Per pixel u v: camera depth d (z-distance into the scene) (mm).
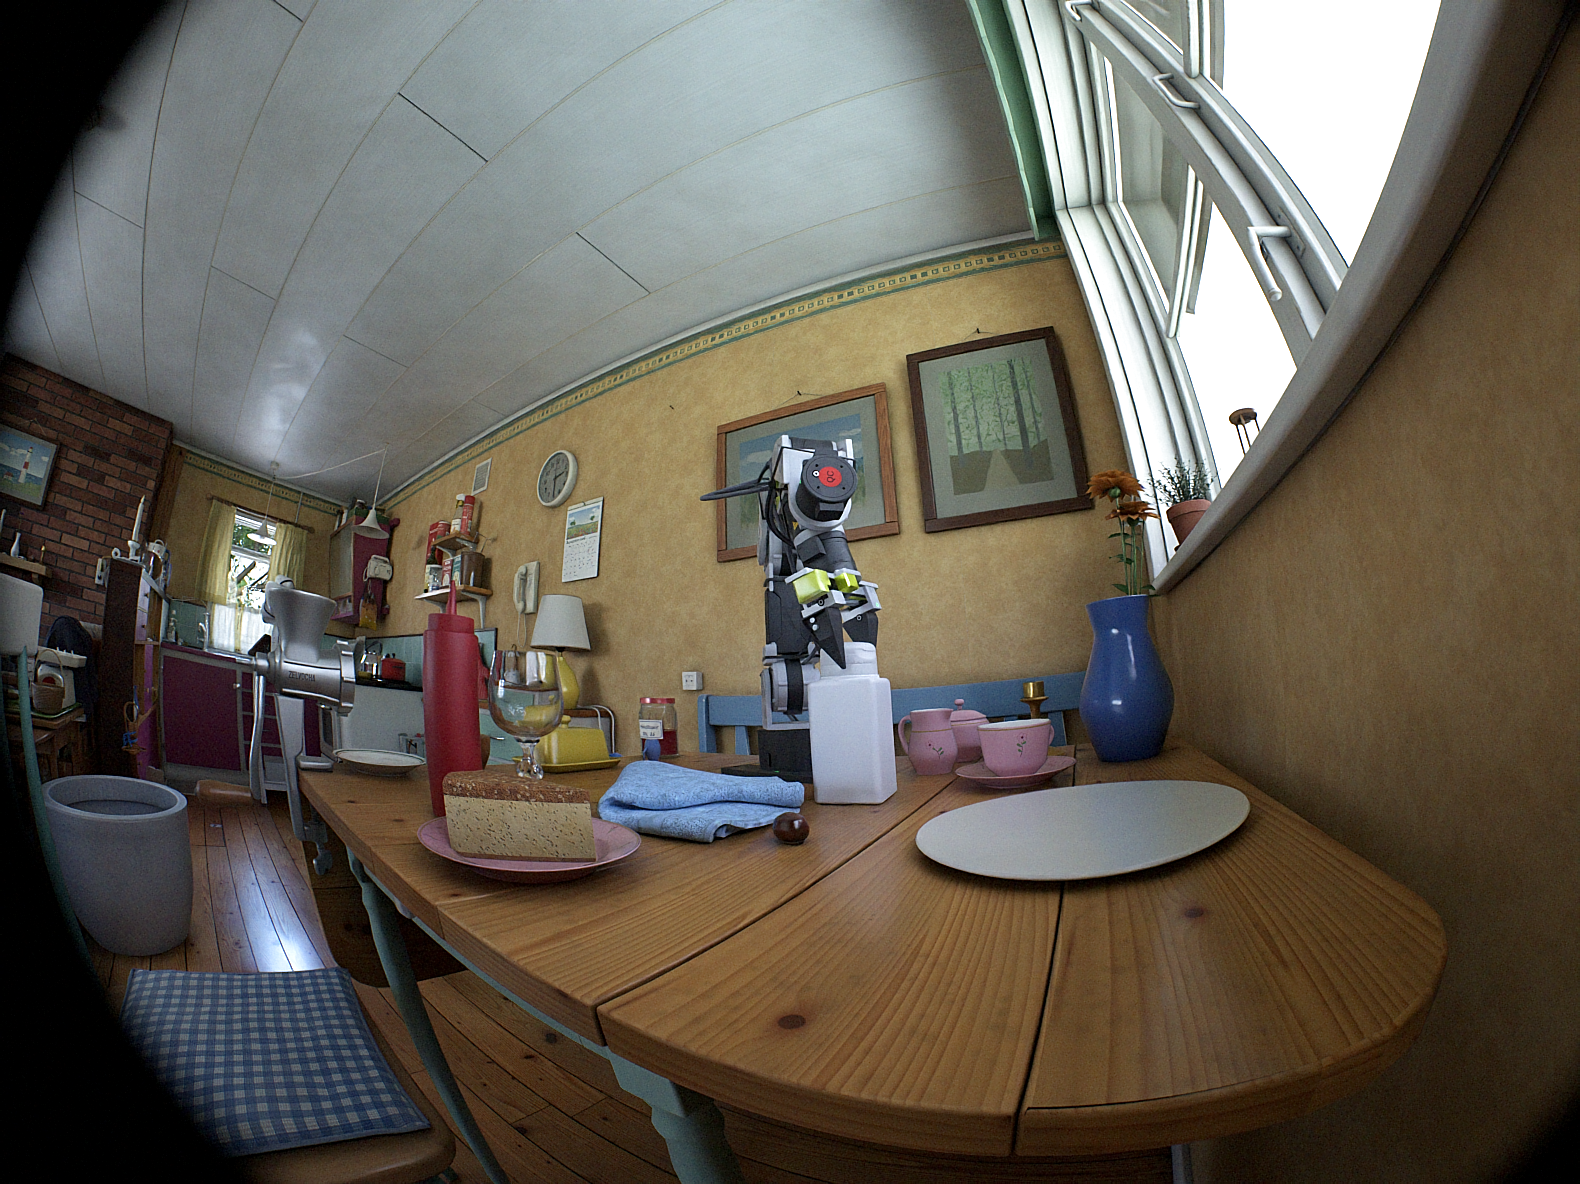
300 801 284
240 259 676
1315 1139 100
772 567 784
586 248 1396
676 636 1635
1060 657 1255
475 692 369
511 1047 594
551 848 264
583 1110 473
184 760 899
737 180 1261
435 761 320
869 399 1548
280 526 2165
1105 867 235
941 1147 78
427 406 2016
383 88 536
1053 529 1326
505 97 765
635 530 1789
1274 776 402
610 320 1777
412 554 2503
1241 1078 63
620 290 1630
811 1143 502
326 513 2653
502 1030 644
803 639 769
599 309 1703
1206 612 680
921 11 772
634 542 1779
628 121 978
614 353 1983
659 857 320
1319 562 309
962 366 1471
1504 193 57
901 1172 422
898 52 891
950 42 860
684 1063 106
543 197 1141
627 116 961
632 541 1784
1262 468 340
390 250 1074
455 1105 239
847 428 1555
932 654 1361
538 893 216
